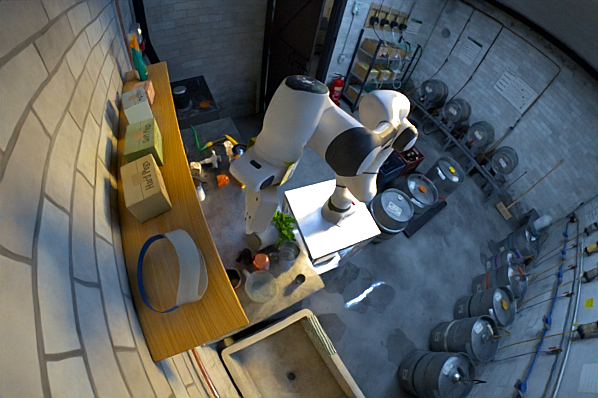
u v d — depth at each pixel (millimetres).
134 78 764
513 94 2246
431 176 2222
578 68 1291
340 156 352
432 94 3042
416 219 2307
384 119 459
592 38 601
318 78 2927
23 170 149
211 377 547
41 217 171
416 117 3674
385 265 1991
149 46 1282
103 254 314
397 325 1683
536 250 1882
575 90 1432
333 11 2150
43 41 181
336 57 2686
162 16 1304
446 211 2531
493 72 2393
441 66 3073
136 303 354
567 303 956
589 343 551
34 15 145
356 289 1819
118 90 655
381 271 1951
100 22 456
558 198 2057
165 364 342
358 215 1274
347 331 1606
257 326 1518
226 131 1328
